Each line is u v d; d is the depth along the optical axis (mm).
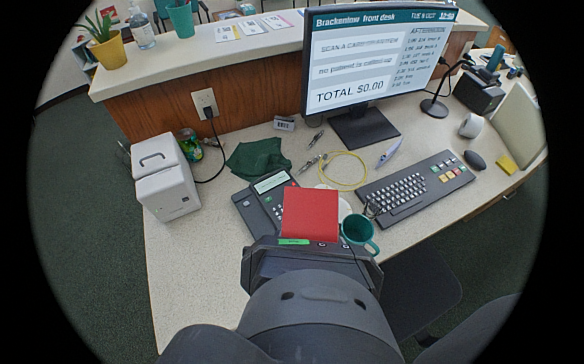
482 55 1316
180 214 671
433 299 783
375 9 542
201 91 718
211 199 720
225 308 539
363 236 621
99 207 1543
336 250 187
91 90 540
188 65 597
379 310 110
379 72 715
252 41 663
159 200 586
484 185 742
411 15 583
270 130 903
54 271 1245
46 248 1334
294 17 784
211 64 621
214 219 679
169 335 498
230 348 62
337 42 583
